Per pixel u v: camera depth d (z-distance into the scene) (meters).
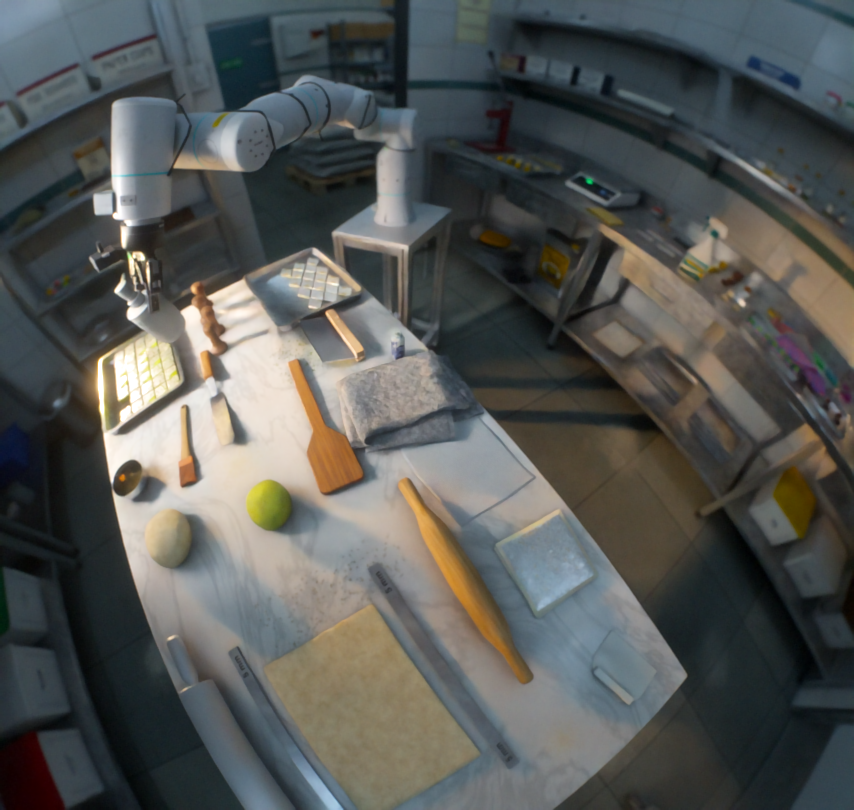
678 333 1.621
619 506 1.549
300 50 2.367
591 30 0.712
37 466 1.308
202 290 0.765
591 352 1.663
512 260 1.972
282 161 3.498
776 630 1.273
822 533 1.063
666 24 0.531
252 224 1.514
